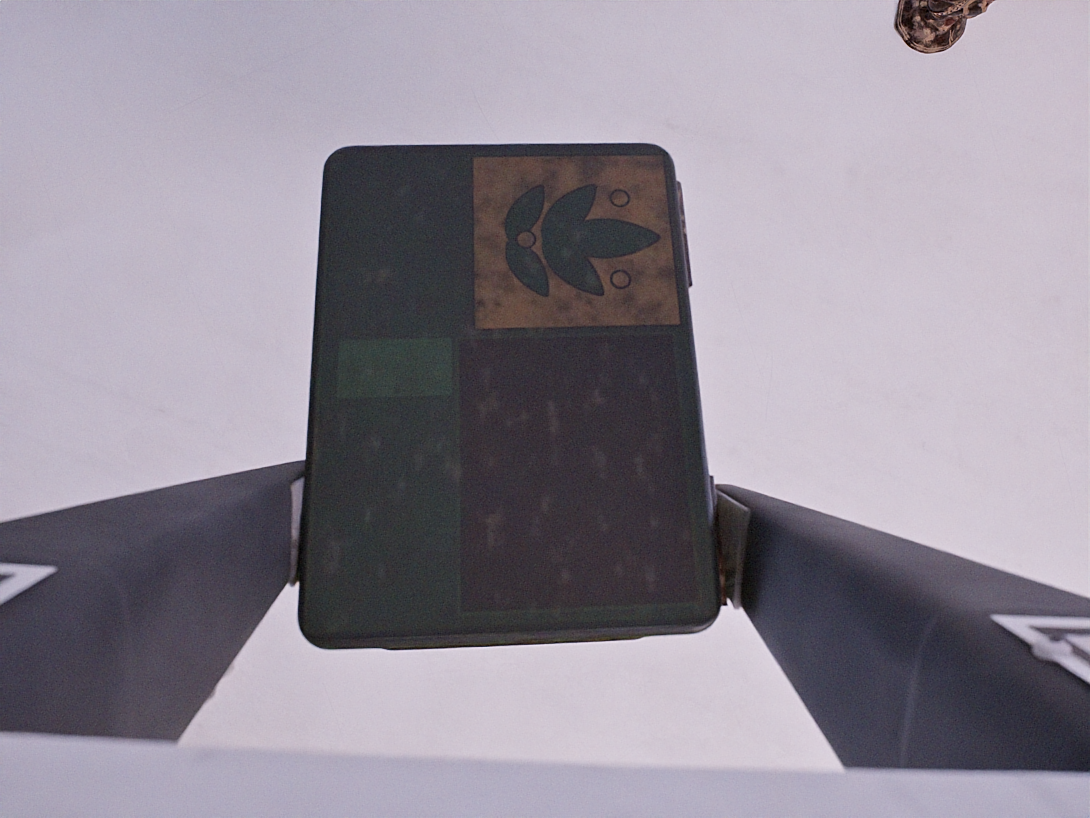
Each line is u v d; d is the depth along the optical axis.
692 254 0.411
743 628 0.429
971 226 0.406
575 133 0.407
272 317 0.421
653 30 0.402
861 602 0.081
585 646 0.433
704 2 0.400
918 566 0.083
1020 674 0.057
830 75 0.401
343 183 0.133
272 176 0.414
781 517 0.110
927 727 0.066
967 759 0.060
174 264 0.419
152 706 0.070
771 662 0.431
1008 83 0.399
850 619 0.083
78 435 0.430
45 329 0.425
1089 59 0.397
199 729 0.443
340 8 0.405
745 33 0.400
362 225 0.131
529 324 0.126
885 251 0.409
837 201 0.407
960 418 0.415
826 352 0.414
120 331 0.424
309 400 0.121
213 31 0.408
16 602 0.055
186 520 0.082
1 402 0.429
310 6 0.405
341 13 0.405
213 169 0.414
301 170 0.413
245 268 0.419
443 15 0.404
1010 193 0.404
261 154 0.413
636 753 0.437
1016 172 0.403
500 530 0.116
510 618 0.112
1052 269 0.407
